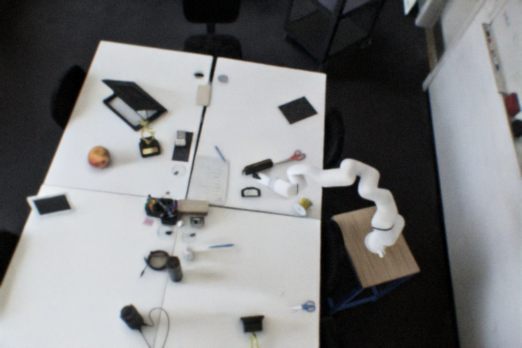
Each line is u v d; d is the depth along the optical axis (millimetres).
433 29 4519
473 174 2982
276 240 2311
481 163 2902
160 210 2288
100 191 2367
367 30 4118
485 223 2742
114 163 2462
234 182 2497
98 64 2833
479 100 3059
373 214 2455
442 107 3654
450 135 3423
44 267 2113
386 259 2319
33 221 2227
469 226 2927
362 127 3759
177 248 2224
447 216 3260
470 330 2720
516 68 2640
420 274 3105
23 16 3982
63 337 1961
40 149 3278
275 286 2180
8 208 3006
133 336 1997
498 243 2573
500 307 2459
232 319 2072
